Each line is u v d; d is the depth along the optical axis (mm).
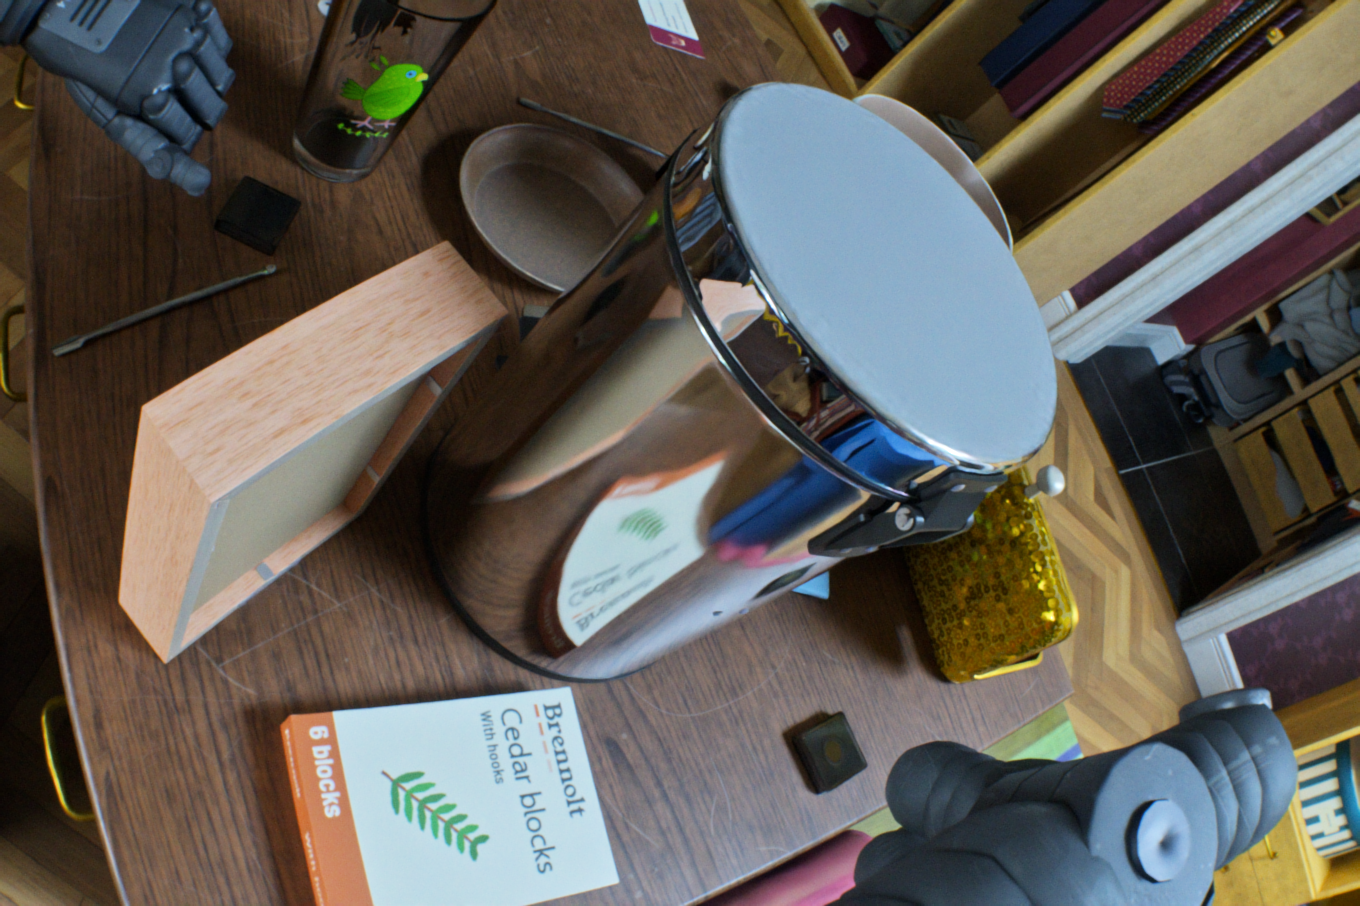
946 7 2684
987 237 377
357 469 403
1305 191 2264
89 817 609
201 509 243
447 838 383
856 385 275
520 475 388
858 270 304
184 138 366
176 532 266
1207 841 54
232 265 470
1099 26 2156
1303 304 3246
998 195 2787
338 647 419
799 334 273
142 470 259
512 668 466
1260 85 1941
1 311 1181
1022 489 556
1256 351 3582
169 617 321
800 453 299
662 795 480
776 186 300
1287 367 3345
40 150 421
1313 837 1957
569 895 425
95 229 427
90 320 407
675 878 460
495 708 425
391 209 550
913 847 108
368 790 373
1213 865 54
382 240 536
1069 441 2823
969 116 3172
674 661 523
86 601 355
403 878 363
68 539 361
